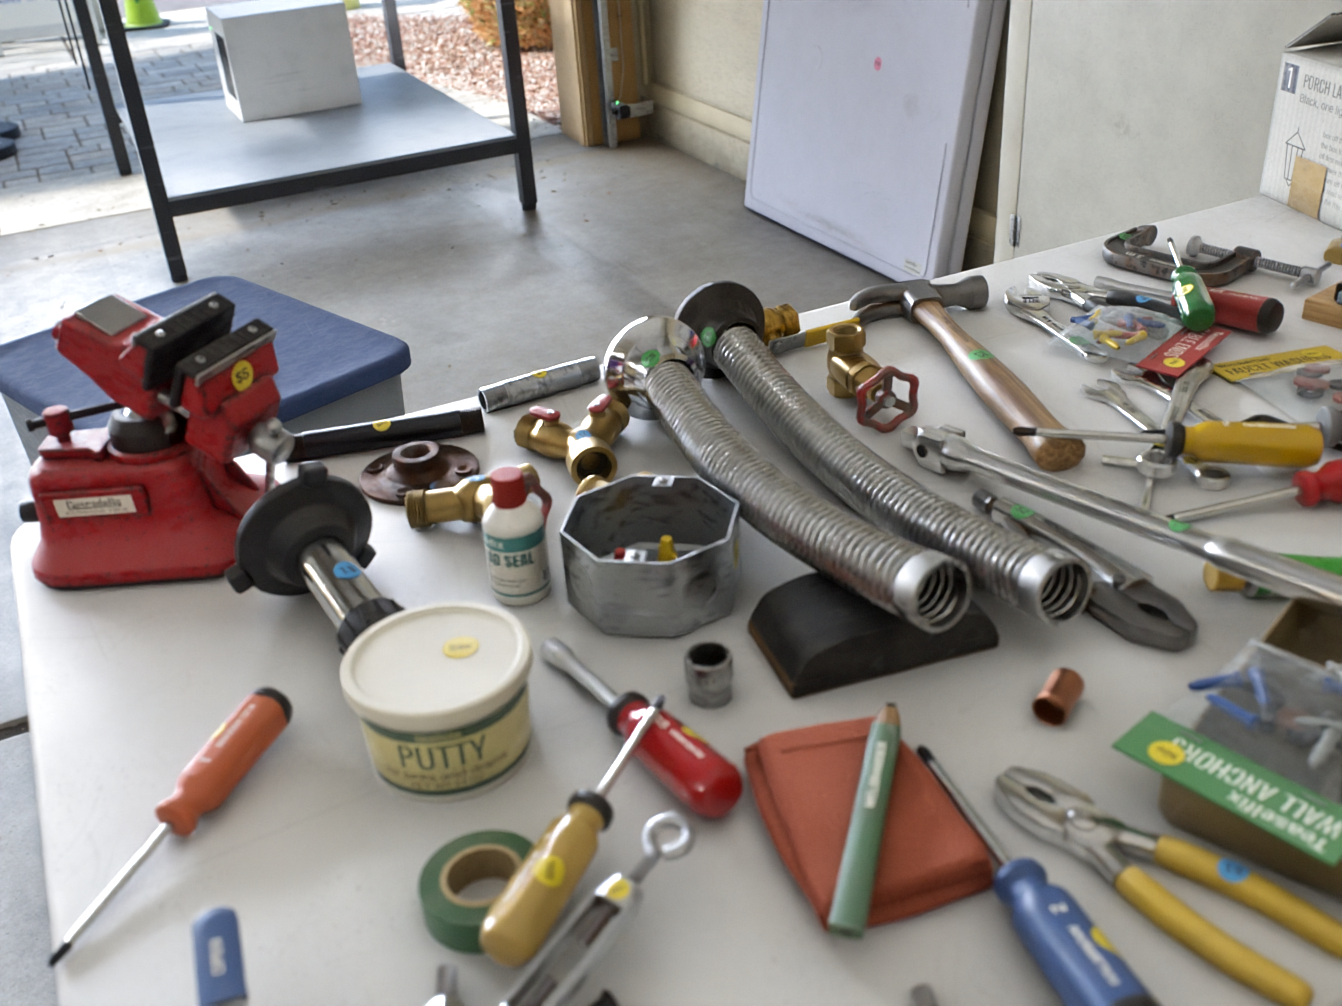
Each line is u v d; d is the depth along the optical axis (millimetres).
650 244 3639
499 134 3870
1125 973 506
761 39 3631
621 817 642
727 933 575
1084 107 2445
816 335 1116
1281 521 838
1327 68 1269
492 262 3590
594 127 4556
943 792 626
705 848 620
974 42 2875
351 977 567
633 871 566
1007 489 894
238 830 651
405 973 567
